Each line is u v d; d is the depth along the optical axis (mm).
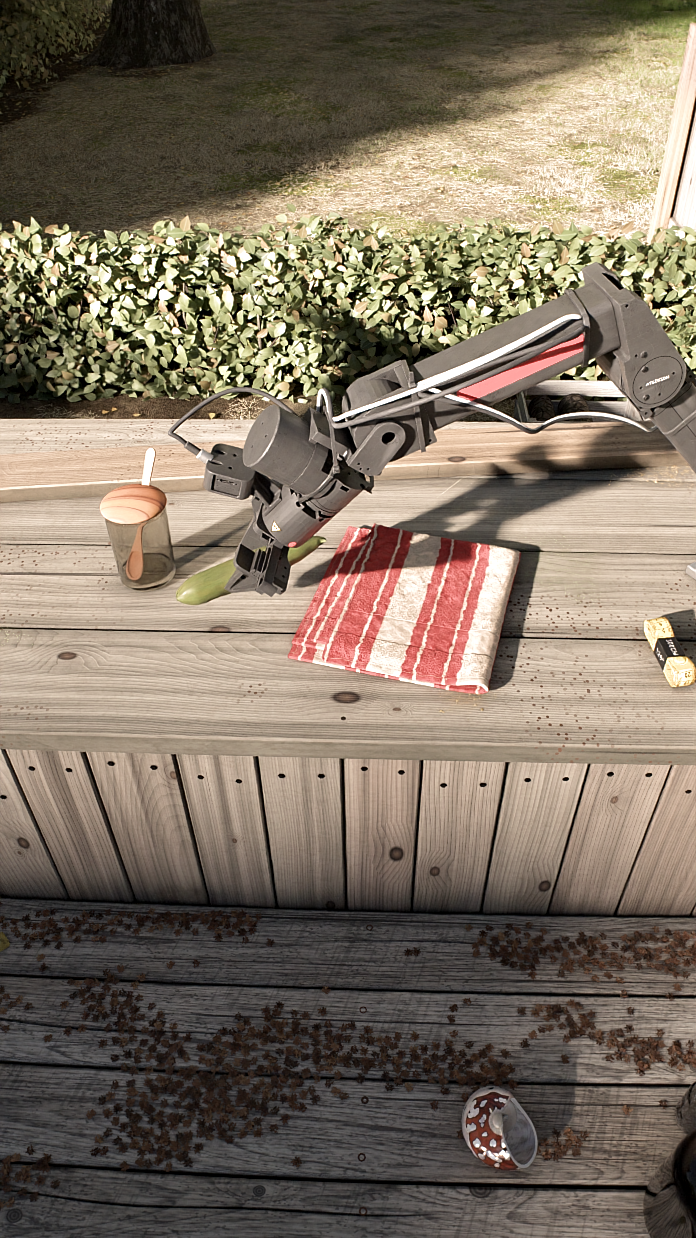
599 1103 973
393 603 1023
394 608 1016
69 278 3318
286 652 986
